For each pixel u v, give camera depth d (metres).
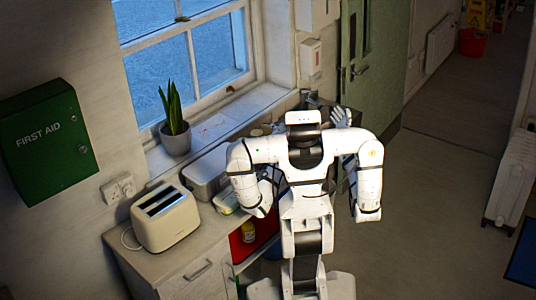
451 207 2.607
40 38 1.380
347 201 2.845
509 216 2.231
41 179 1.308
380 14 2.779
